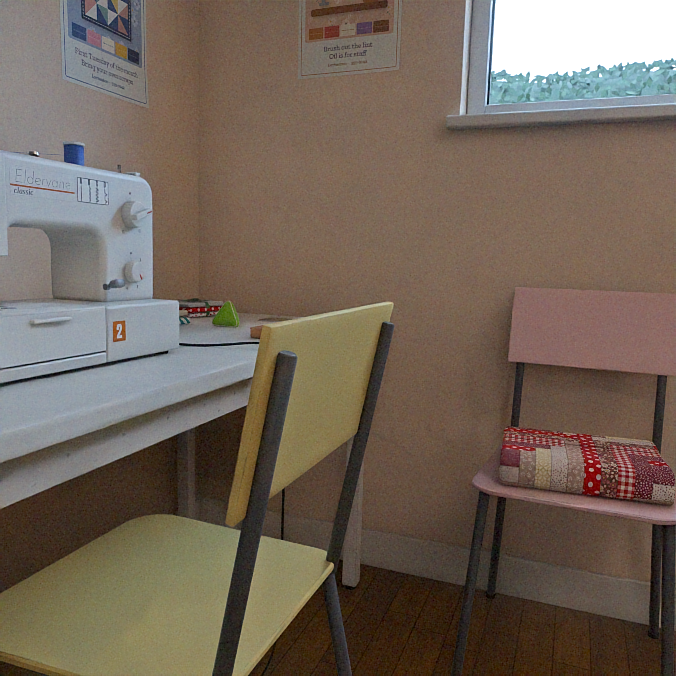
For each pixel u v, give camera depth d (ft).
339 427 2.608
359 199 5.747
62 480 2.234
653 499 3.825
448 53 5.317
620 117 4.789
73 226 2.923
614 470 3.885
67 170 2.844
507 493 4.007
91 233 3.056
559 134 5.075
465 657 4.717
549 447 4.247
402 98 5.501
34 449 1.956
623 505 3.848
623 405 5.132
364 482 6.052
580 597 5.382
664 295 4.744
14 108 4.245
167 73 5.741
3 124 4.174
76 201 2.906
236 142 6.135
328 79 5.725
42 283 4.580
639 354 4.778
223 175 6.228
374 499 6.034
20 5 4.228
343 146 5.745
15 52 4.219
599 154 4.986
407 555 5.919
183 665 2.228
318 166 5.855
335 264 5.905
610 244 5.031
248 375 3.226
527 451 4.142
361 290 5.840
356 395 2.717
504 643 4.906
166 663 2.236
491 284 5.405
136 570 2.884
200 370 2.931
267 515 6.431
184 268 6.220
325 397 2.332
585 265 5.116
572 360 4.966
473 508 5.689
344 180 5.779
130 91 5.289
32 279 4.493
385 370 5.844
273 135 5.984
